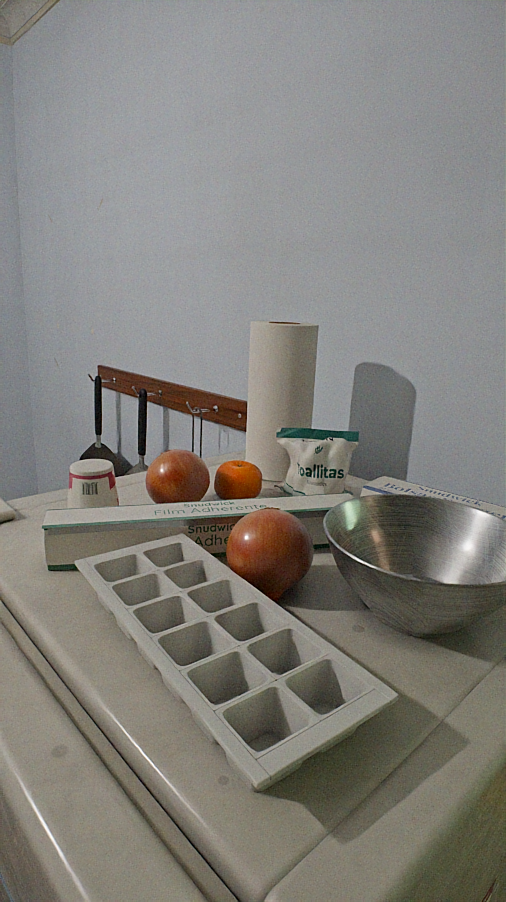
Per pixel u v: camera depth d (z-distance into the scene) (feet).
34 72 5.061
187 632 1.180
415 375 2.534
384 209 2.507
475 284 2.246
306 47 2.673
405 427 2.622
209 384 3.743
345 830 0.827
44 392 6.092
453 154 2.217
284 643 1.190
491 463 2.323
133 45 3.778
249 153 3.098
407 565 1.586
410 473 2.643
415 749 0.996
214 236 3.451
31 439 6.586
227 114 3.179
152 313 4.141
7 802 0.900
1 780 0.926
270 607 1.264
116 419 4.867
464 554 1.539
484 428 2.322
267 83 2.906
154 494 1.974
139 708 1.067
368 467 2.830
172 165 3.659
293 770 0.933
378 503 1.630
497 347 2.222
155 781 0.922
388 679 1.183
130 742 0.989
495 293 2.190
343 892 0.732
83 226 4.766
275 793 0.890
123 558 1.479
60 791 0.884
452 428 2.436
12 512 1.904
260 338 2.309
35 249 5.661
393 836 0.818
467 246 2.243
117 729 1.022
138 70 3.780
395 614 1.257
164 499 1.962
